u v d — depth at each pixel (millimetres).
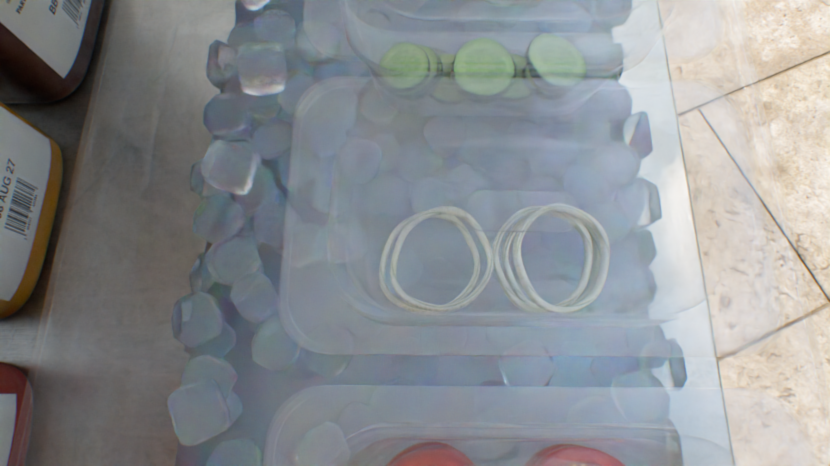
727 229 581
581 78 298
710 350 306
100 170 340
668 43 656
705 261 569
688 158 607
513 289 264
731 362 537
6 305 296
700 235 579
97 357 304
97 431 291
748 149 611
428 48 303
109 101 356
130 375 301
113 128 350
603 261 264
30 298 314
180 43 370
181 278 318
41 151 314
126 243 325
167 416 294
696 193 594
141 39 371
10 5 289
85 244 325
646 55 368
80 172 340
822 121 623
